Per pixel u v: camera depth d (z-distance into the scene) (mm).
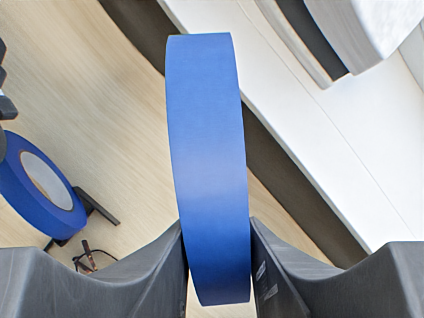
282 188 749
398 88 287
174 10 240
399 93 289
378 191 322
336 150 301
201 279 126
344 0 176
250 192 446
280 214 464
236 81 101
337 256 874
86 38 352
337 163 305
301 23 226
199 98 100
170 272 95
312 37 229
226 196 106
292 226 474
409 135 305
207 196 106
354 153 305
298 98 279
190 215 108
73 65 358
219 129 100
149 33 549
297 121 286
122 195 422
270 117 281
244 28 252
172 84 100
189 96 100
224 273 125
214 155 102
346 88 281
